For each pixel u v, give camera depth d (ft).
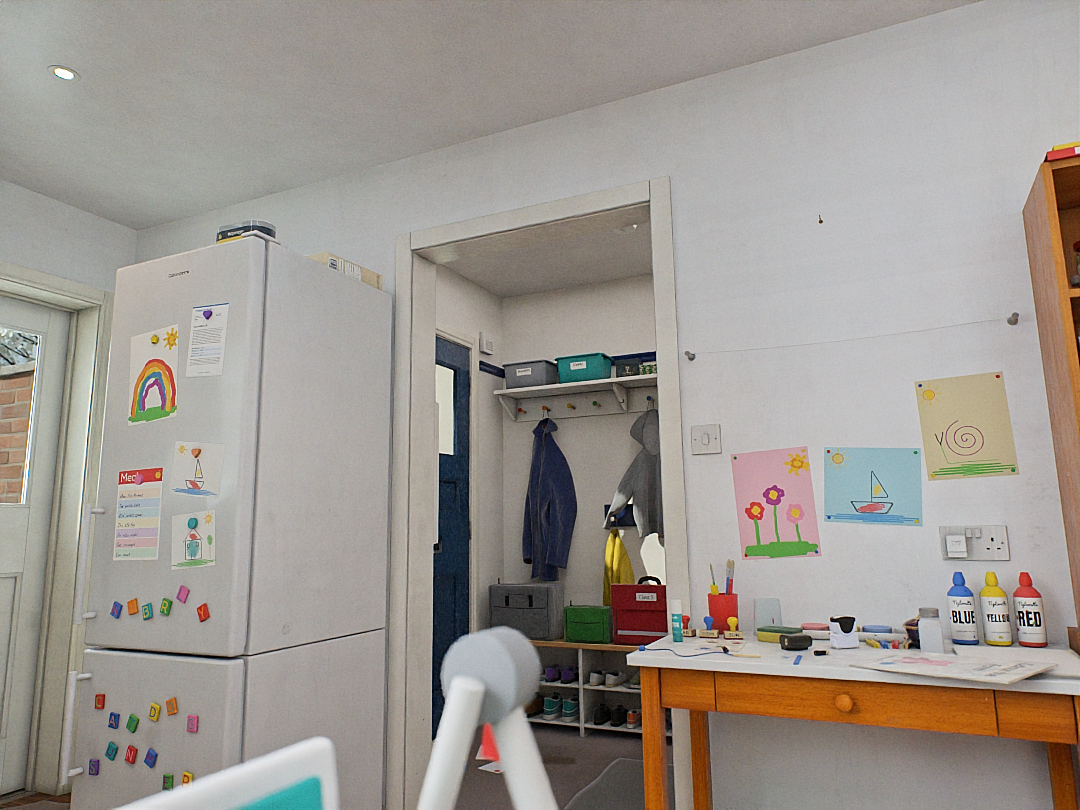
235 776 1.632
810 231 6.942
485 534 13.483
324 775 1.846
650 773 5.301
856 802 6.096
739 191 7.296
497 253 12.456
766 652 5.453
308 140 8.763
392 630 8.205
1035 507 5.868
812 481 6.609
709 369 7.161
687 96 7.687
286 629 6.888
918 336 6.413
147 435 7.166
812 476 6.615
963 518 6.068
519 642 2.057
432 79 7.615
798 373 6.798
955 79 6.592
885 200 6.695
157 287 7.429
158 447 7.074
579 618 12.068
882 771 6.050
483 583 13.268
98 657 7.001
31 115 8.149
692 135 7.598
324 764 1.854
